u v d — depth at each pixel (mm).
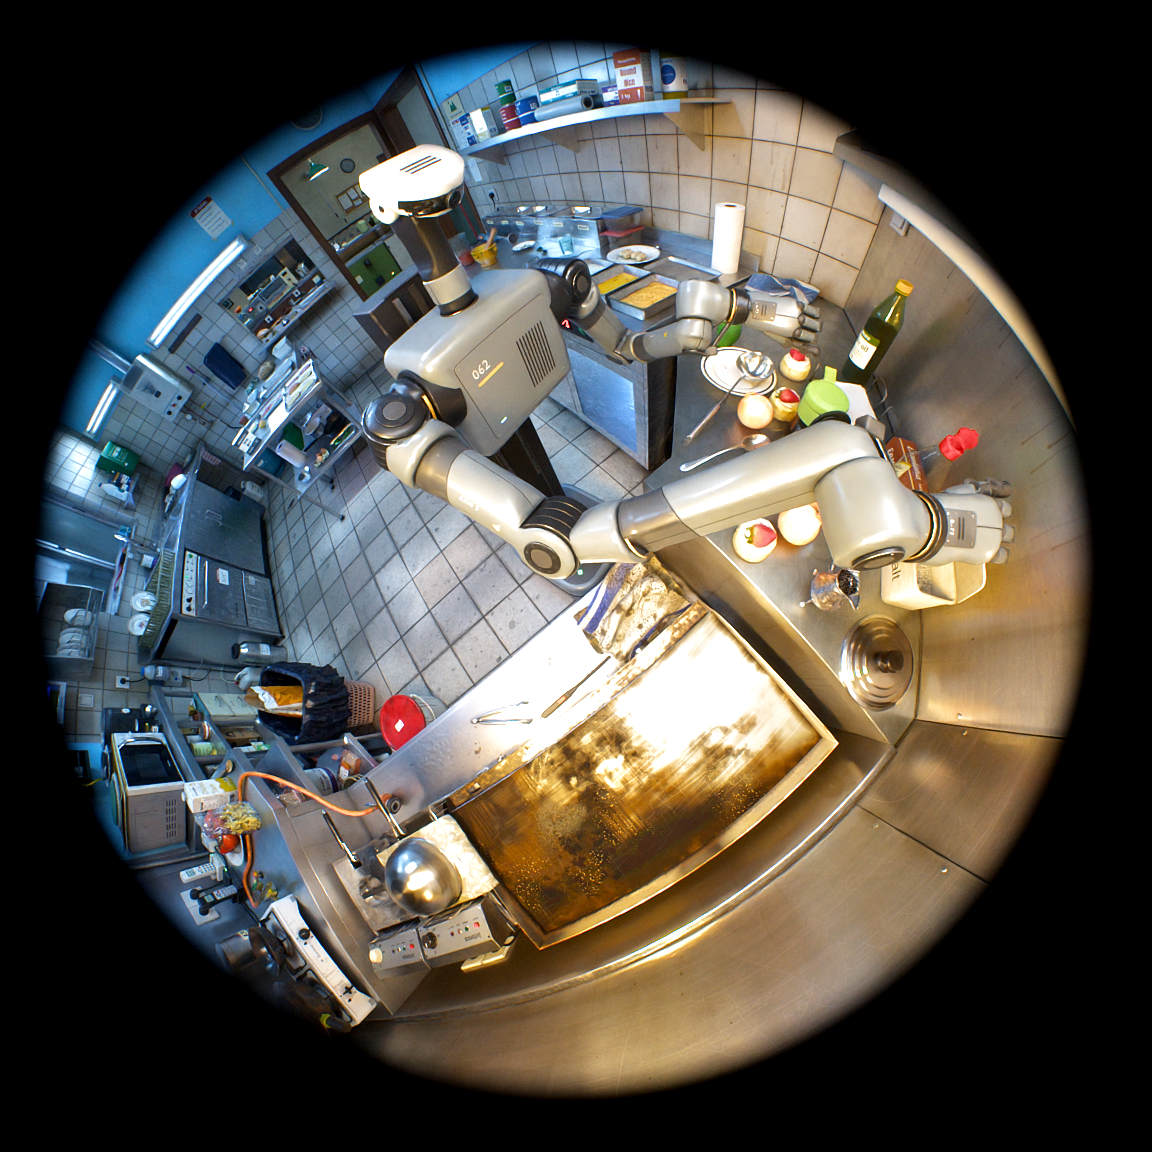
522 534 391
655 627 820
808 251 582
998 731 187
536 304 414
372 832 808
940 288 263
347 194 3187
